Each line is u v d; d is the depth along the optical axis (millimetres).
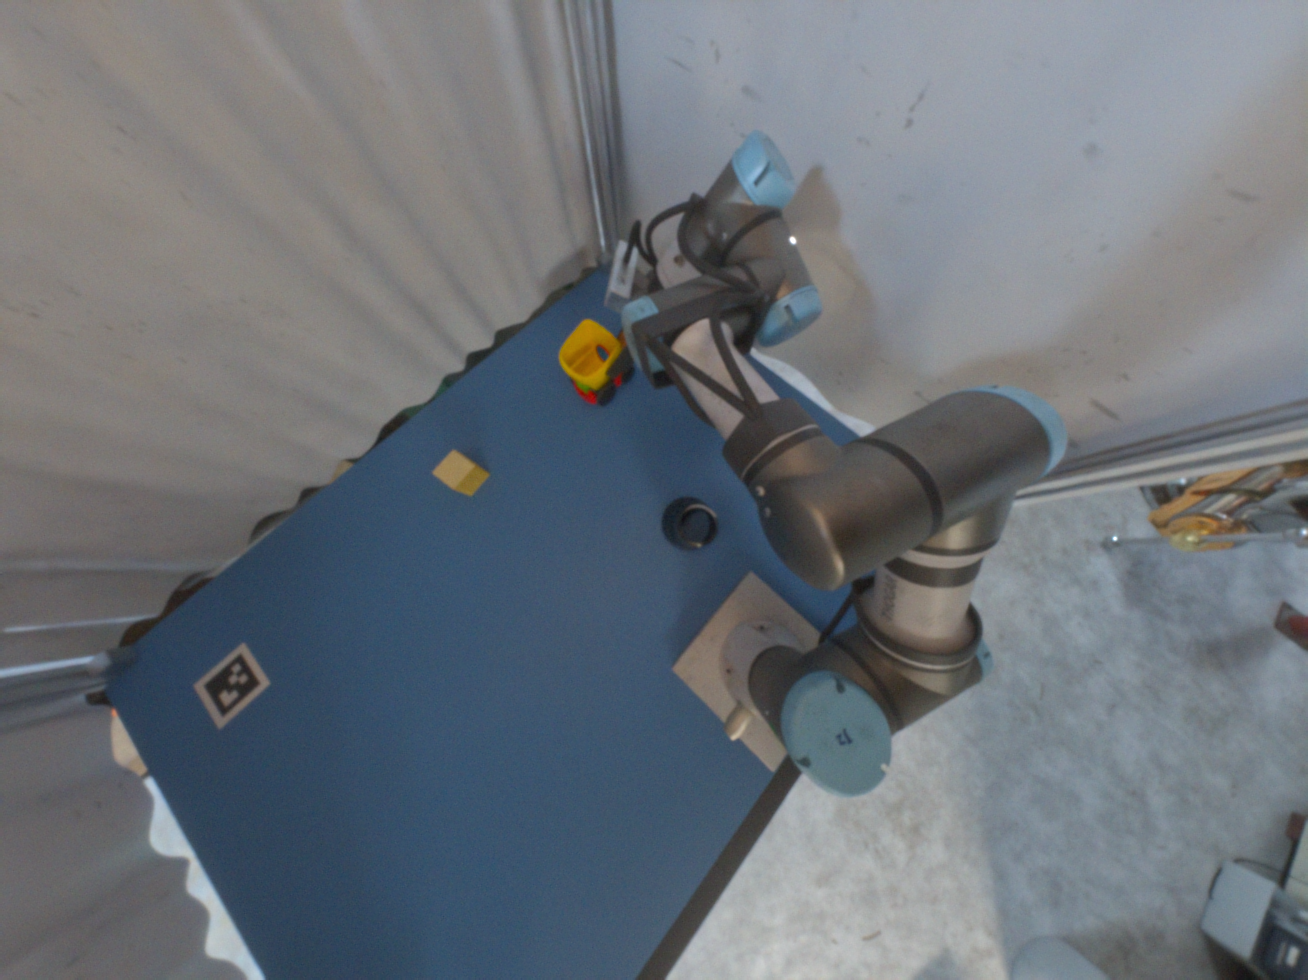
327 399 472
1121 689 1253
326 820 418
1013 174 267
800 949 1040
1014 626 1312
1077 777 1173
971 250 315
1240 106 190
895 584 251
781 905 1069
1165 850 1117
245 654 470
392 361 493
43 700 407
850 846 1114
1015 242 290
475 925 392
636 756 441
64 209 245
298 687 459
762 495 198
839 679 277
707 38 332
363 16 279
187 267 305
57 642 421
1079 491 364
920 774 1172
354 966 380
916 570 229
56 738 401
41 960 301
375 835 414
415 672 466
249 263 322
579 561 511
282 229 334
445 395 588
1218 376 263
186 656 468
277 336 389
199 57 242
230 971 373
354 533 519
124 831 393
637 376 603
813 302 270
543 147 453
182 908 383
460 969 381
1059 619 1321
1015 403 179
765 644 399
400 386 530
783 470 185
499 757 439
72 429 312
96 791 395
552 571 506
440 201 417
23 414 283
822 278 443
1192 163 214
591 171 532
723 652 446
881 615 285
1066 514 1441
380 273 415
